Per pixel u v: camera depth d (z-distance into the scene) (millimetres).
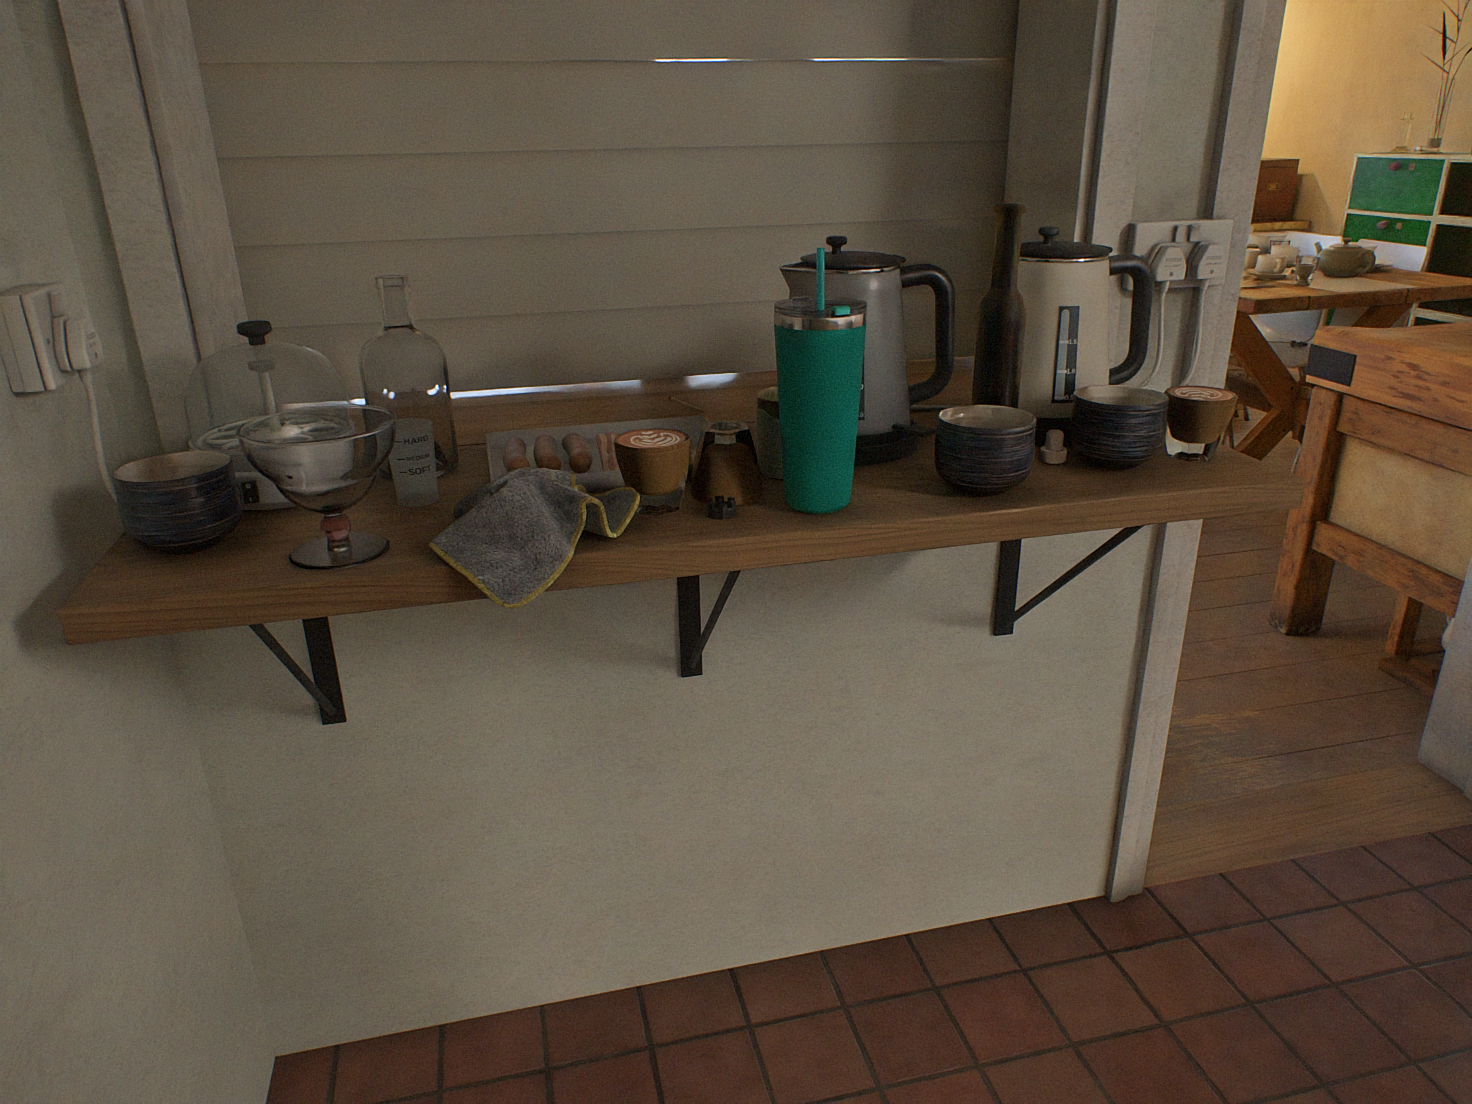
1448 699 2115
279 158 1341
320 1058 1543
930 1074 1499
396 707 1389
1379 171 4748
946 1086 1479
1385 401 2350
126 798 1091
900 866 1702
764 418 1098
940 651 1565
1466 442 2195
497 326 1499
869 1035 1565
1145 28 1276
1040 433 1224
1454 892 1831
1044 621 1590
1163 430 1119
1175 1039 1548
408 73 1333
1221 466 1152
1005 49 1490
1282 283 3475
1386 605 2909
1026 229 1484
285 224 1371
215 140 1310
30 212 1010
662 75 1404
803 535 991
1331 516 2608
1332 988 1634
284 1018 1527
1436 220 4492
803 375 967
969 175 1563
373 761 1410
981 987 1648
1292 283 3463
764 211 1511
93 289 1127
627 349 1555
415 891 1501
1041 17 1389
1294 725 2343
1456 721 2102
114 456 1162
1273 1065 1503
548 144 1402
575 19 1347
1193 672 2575
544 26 1342
